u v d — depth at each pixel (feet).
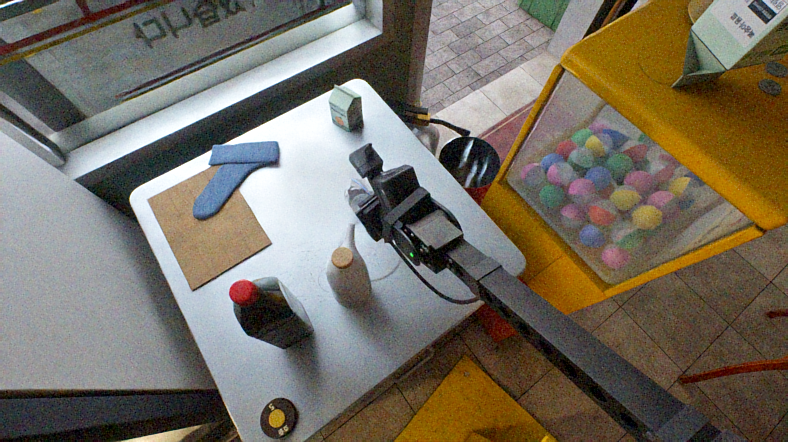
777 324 4.714
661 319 4.711
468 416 4.159
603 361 0.967
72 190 2.429
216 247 2.500
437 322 2.331
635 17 1.679
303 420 2.084
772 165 1.343
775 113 1.450
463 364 4.393
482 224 2.629
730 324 4.702
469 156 4.251
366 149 1.872
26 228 1.757
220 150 2.820
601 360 0.971
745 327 4.689
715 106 1.459
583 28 5.983
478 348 4.516
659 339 4.605
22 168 2.032
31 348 1.369
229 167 2.745
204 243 2.510
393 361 2.227
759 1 1.147
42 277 1.656
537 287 2.902
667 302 4.807
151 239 2.531
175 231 2.544
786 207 1.269
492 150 3.920
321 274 2.449
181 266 2.438
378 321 2.326
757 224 1.329
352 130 2.963
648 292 4.859
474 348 4.515
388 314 2.346
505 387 4.335
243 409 2.102
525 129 2.060
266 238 2.535
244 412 2.095
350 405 2.124
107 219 2.667
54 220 2.020
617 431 4.164
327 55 3.179
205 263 2.450
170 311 2.731
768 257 5.106
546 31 6.987
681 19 1.679
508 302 1.205
